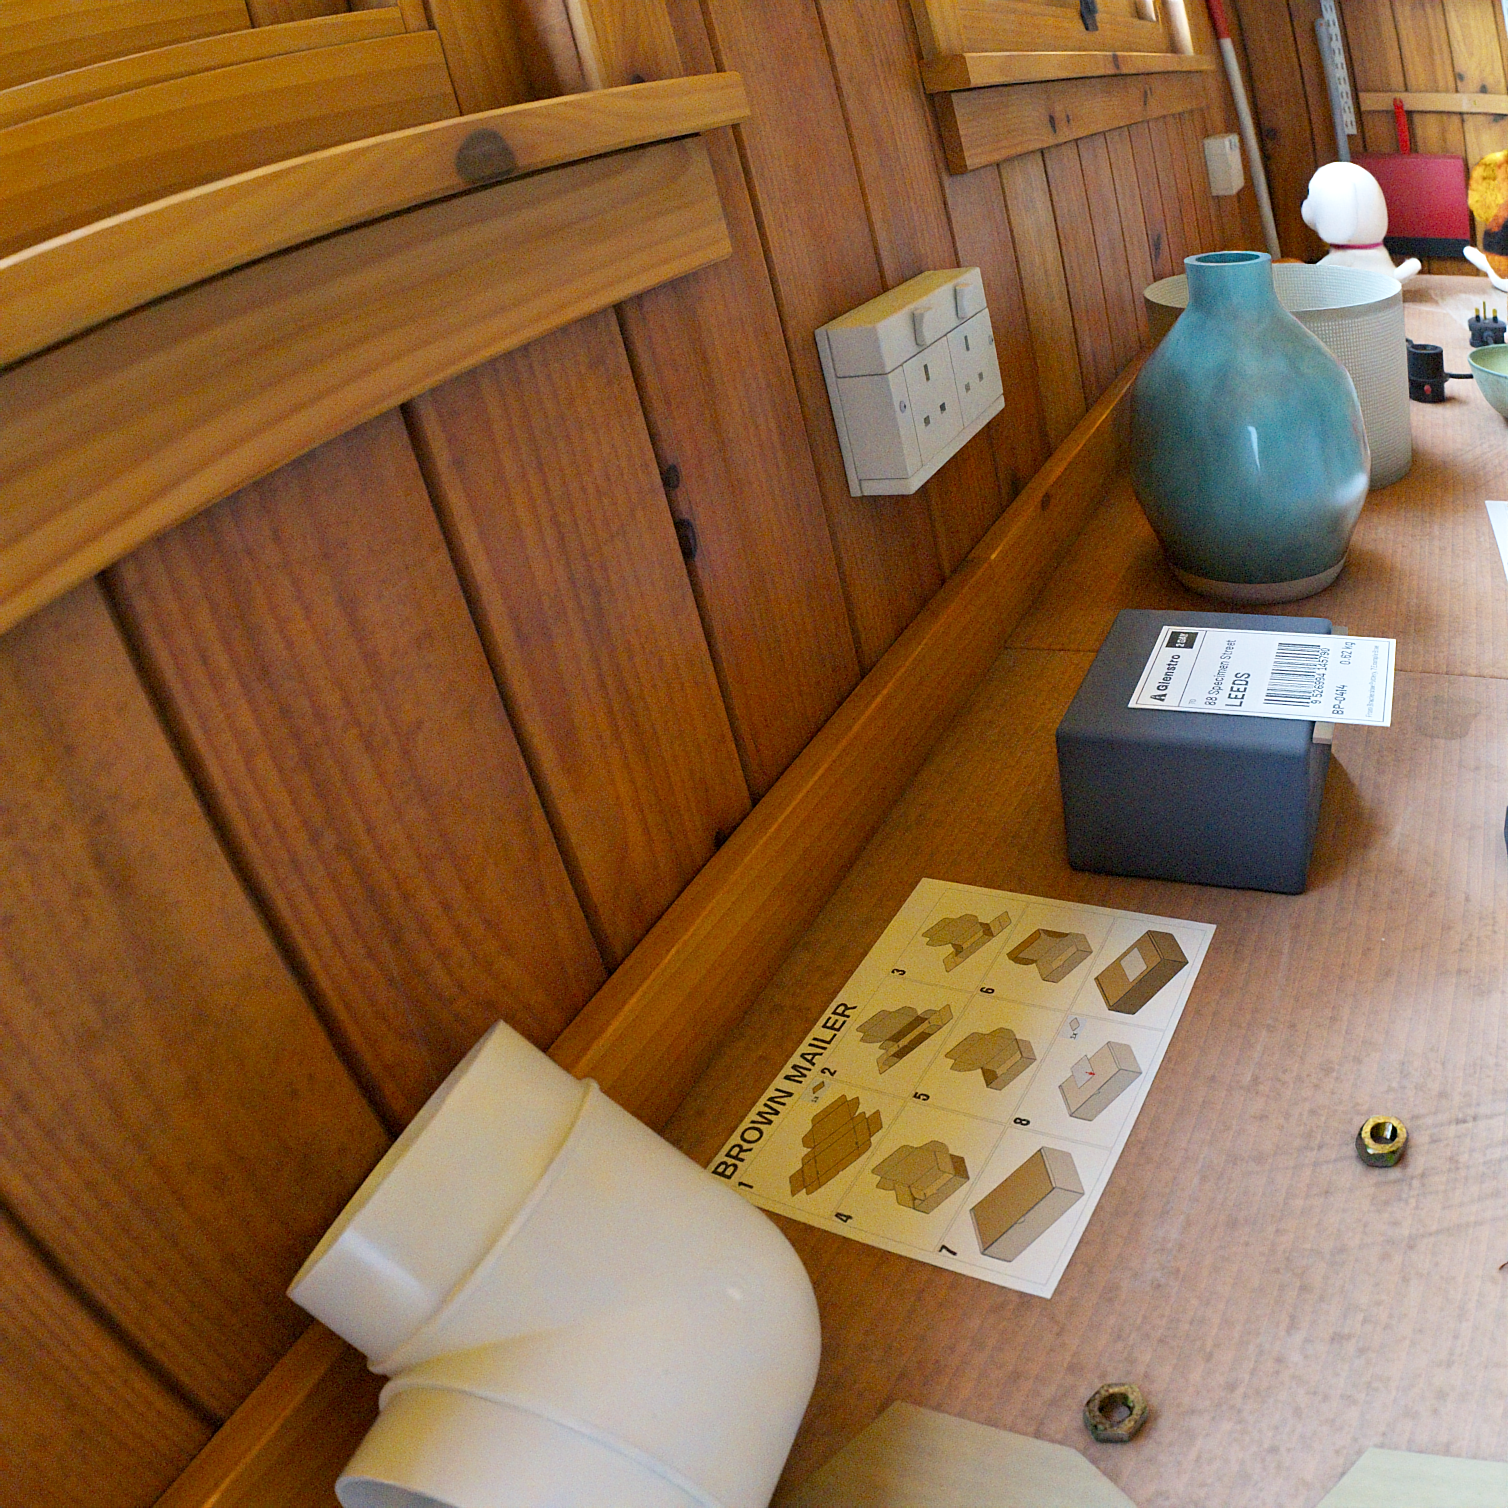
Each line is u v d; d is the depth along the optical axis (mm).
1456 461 823
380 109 323
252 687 294
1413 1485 237
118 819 261
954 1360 326
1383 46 1766
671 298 433
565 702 405
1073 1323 326
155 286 222
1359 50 1799
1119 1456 281
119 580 256
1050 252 819
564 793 408
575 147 334
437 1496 210
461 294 326
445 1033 365
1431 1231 309
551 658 397
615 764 431
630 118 355
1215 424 624
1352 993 408
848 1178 400
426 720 350
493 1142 264
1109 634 542
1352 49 1805
